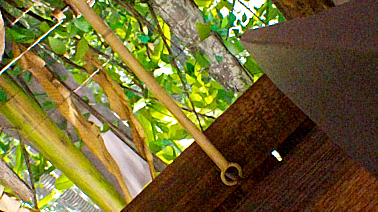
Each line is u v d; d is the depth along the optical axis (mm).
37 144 3223
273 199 505
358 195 417
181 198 513
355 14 67
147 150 3526
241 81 3749
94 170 3316
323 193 456
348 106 76
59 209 22371
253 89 534
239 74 3754
